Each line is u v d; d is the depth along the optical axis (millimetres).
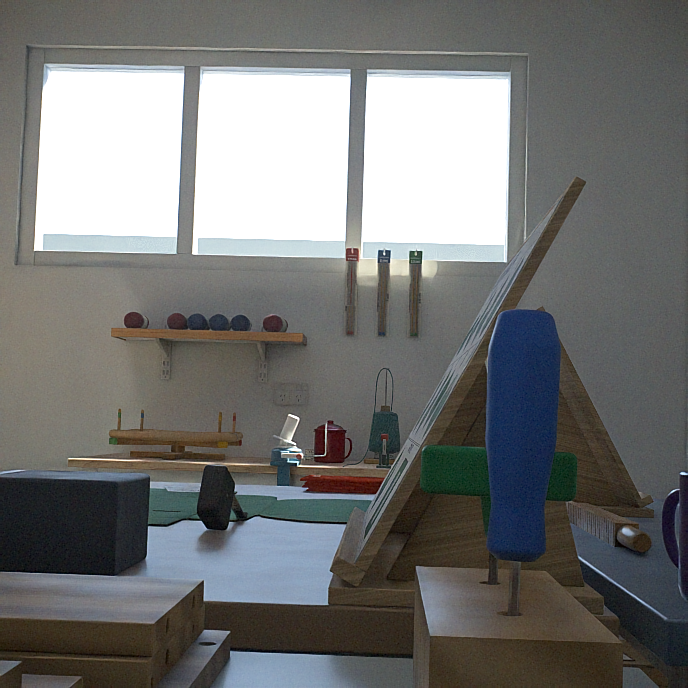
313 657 670
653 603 795
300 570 910
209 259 3830
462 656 394
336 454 3431
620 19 3804
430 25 3829
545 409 443
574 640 394
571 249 3753
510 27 3818
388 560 900
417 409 3733
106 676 507
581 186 761
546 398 443
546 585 528
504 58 3841
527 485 440
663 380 3708
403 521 1129
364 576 803
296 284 3781
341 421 3741
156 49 3892
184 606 595
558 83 3797
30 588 605
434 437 753
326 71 3893
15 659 509
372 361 3751
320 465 3228
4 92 3871
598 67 3795
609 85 3789
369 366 3751
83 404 3779
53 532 838
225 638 642
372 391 3744
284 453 3119
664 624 735
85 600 572
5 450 3778
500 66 3839
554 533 788
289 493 1839
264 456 3742
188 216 3844
